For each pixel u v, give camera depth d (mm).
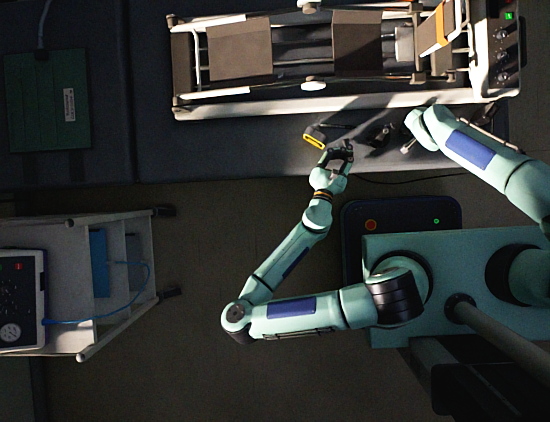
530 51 1896
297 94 1364
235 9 1362
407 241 1159
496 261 1122
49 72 1398
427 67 1335
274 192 2006
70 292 1284
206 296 2056
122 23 1398
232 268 2040
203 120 1376
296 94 1365
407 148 1049
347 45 1214
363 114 1356
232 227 2028
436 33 1086
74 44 1400
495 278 1115
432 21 1101
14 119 1414
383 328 1006
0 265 1191
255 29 1234
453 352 1058
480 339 1133
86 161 1422
